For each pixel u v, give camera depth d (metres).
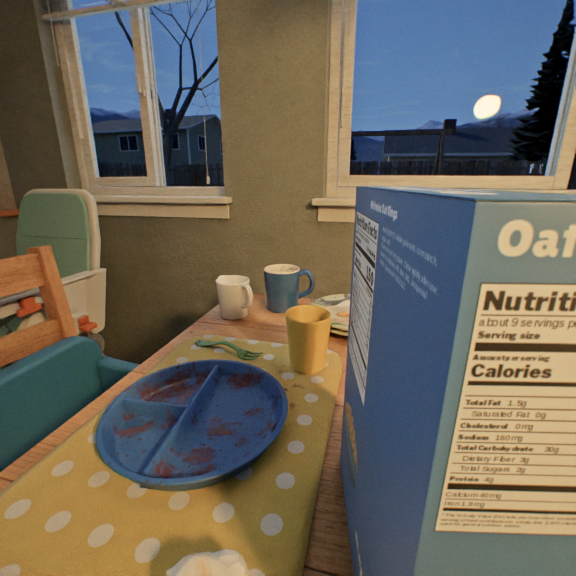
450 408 0.096
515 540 0.111
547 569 0.114
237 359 0.543
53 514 0.285
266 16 1.030
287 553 0.256
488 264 0.083
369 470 0.196
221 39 1.082
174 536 0.269
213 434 0.375
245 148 1.165
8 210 1.405
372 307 0.197
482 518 0.108
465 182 1.091
